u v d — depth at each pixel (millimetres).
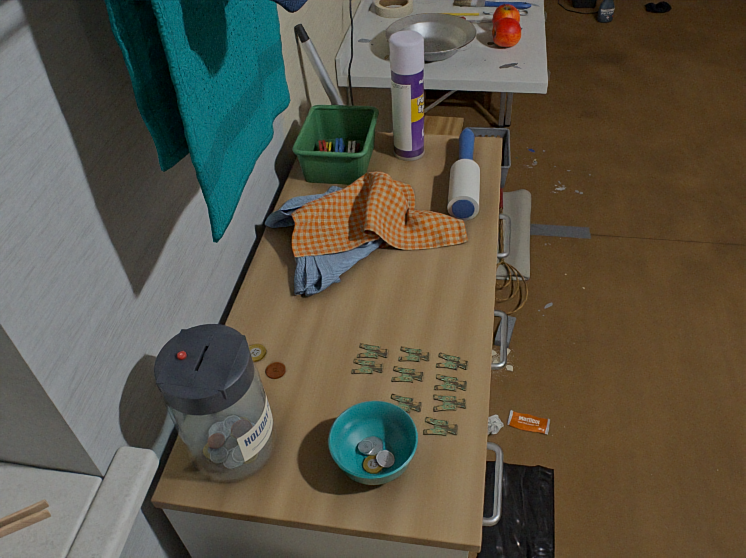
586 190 2486
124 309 701
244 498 743
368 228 993
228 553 842
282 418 817
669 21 3489
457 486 740
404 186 1128
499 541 1550
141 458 689
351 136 1243
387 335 904
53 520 643
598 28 3464
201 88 572
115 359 690
